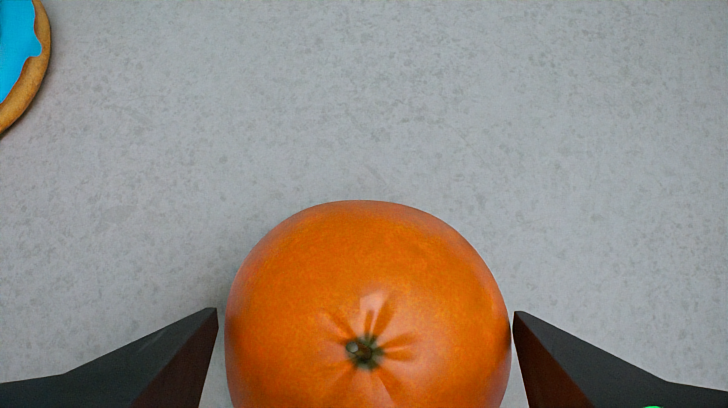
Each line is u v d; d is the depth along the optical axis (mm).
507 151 234
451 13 250
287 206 233
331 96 243
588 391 89
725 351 211
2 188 240
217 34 253
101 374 94
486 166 233
